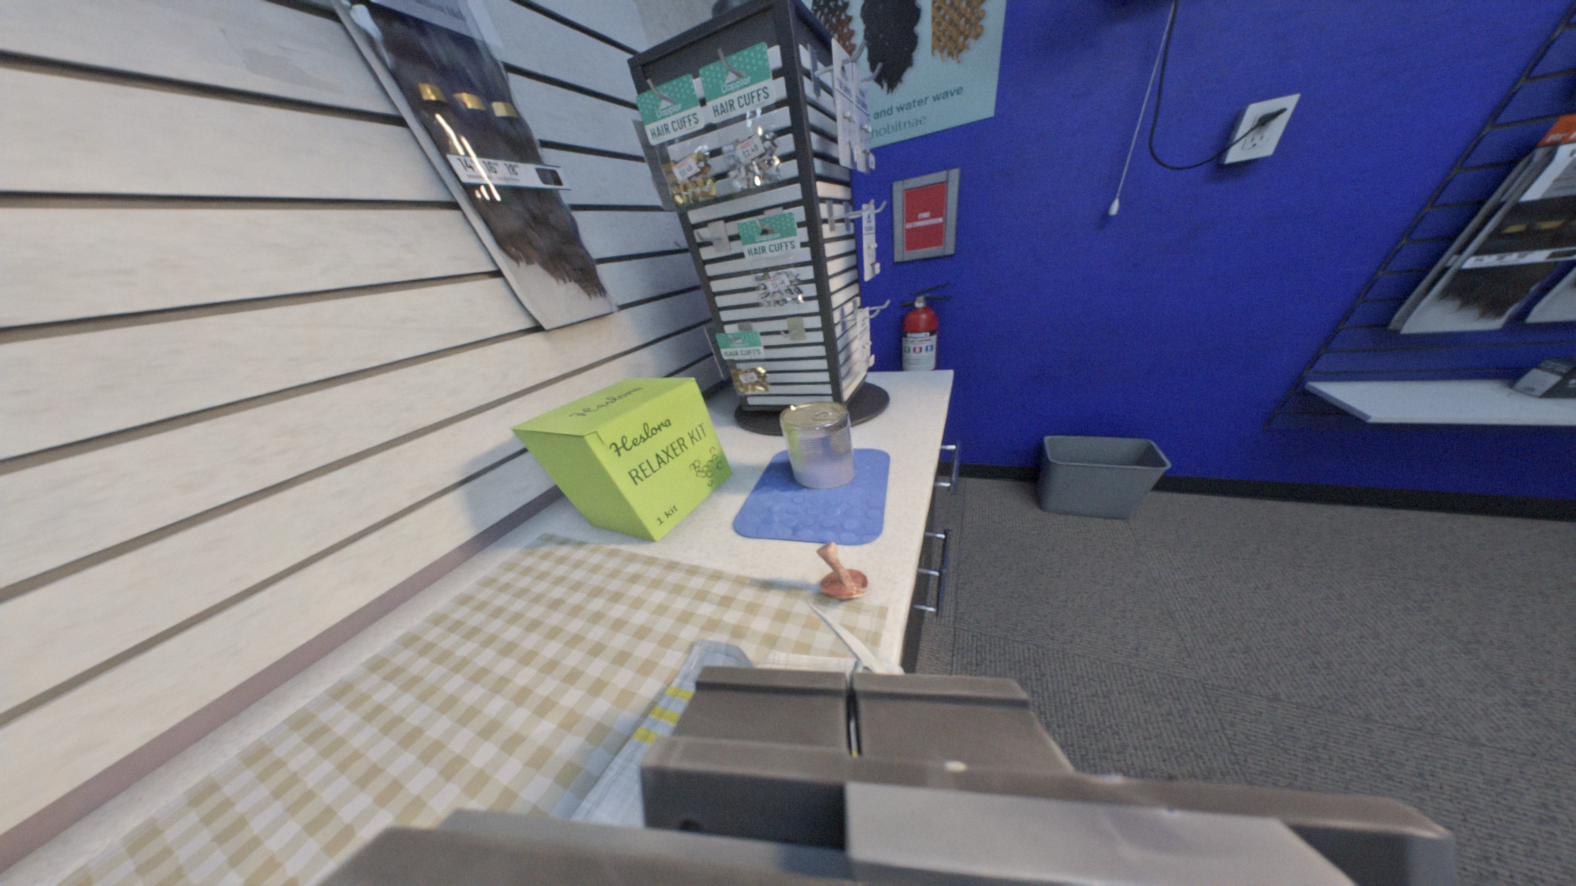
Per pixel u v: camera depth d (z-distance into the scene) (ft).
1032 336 4.102
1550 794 2.163
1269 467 4.162
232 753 0.916
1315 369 3.441
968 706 0.195
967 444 5.277
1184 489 4.638
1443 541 3.601
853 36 3.086
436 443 1.291
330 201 1.054
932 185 3.532
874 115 3.358
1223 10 2.460
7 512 0.715
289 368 0.996
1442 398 2.990
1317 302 3.195
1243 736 2.590
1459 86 2.359
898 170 3.558
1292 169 2.784
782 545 1.260
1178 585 3.625
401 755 0.848
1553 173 2.266
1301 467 4.056
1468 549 3.495
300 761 0.871
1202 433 4.165
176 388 0.856
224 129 0.878
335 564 1.105
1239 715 2.692
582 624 1.093
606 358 1.906
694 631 1.015
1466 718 2.496
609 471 1.156
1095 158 3.082
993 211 3.521
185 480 0.877
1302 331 3.345
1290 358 3.494
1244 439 4.064
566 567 1.328
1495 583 3.201
